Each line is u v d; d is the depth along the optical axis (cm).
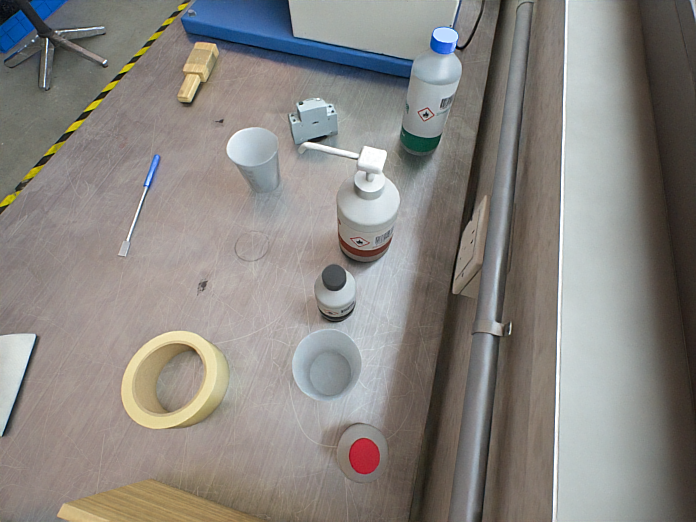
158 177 57.2
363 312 47.6
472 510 22.0
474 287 37.7
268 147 60.5
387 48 66.0
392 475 39.2
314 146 37.1
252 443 40.4
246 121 63.2
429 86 47.8
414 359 44.9
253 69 69.6
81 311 47.0
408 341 45.9
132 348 44.9
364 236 43.6
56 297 47.8
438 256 51.6
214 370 39.3
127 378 38.8
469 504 22.1
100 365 43.9
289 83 68.0
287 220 54.0
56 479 38.5
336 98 66.3
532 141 36.6
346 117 64.1
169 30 74.8
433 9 57.9
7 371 42.1
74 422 41.0
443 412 43.2
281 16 72.7
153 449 39.9
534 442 20.8
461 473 23.1
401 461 39.8
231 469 39.2
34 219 53.3
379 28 63.1
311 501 38.0
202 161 58.9
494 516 23.3
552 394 20.3
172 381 43.2
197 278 49.4
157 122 62.7
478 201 56.2
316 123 58.3
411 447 40.5
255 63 70.4
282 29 70.7
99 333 45.7
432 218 54.6
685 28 28.8
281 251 51.5
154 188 56.2
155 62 70.1
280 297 48.4
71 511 26.6
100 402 42.0
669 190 25.7
